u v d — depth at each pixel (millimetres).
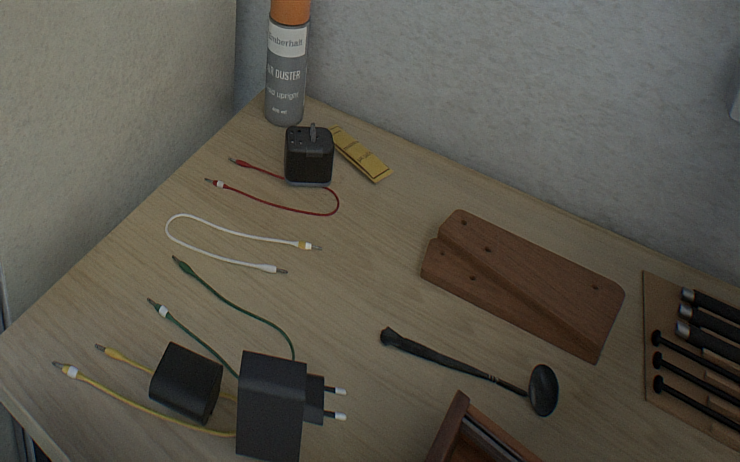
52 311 599
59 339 573
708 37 617
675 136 662
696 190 664
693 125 648
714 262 674
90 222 747
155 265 653
